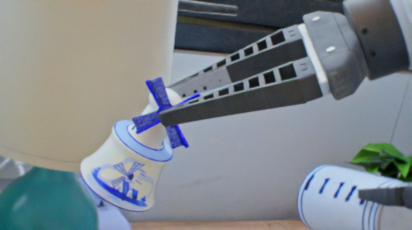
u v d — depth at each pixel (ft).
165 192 3.668
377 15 1.888
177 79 3.485
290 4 3.718
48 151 2.351
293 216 4.023
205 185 3.742
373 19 1.888
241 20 3.645
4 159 3.199
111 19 2.300
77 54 2.298
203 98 1.943
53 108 2.325
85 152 2.374
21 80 2.322
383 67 1.920
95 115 2.356
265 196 3.906
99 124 2.369
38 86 2.315
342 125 3.940
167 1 2.425
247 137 3.739
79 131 2.353
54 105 2.324
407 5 1.829
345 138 3.977
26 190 2.648
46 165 2.356
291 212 4.008
